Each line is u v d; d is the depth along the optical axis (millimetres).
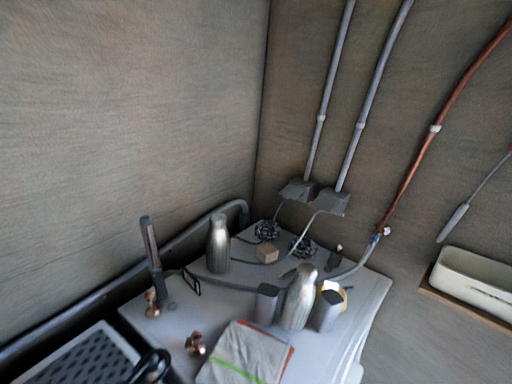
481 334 828
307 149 862
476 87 570
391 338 1039
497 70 551
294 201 999
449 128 621
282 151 923
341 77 704
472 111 588
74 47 471
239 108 822
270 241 1006
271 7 730
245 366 611
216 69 693
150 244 602
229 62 714
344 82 705
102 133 556
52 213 559
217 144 822
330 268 899
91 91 509
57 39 456
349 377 669
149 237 589
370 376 1219
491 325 657
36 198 526
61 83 475
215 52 668
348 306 778
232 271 864
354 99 710
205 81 685
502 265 685
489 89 563
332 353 660
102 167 589
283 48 758
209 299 767
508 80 549
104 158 583
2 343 649
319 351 661
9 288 585
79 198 584
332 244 990
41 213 545
